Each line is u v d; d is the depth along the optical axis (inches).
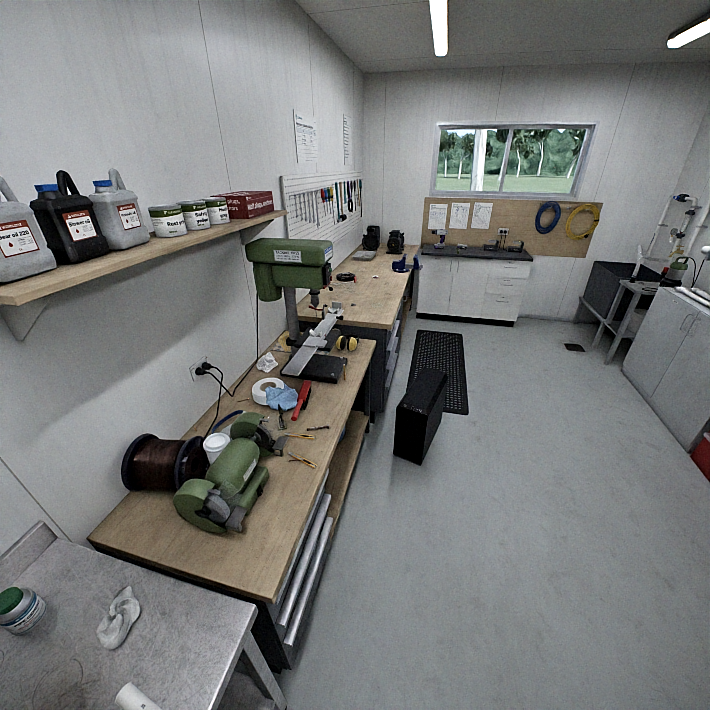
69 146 32.33
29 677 24.60
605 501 76.24
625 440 93.19
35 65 28.43
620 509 74.32
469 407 106.93
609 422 99.87
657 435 94.65
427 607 58.25
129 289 41.37
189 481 36.08
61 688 24.14
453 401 109.15
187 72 45.77
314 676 50.01
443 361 131.13
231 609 29.26
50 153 30.76
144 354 44.83
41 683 24.33
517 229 148.92
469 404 108.25
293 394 62.37
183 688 24.46
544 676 49.47
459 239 157.23
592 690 47.75
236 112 57.71
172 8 41.69
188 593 30.35
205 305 56.14
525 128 132.92
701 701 45.81
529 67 120.15
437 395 83.50
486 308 154.45
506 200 144.14
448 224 155.03
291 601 40.32
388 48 104.10
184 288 50.83
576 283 154.73
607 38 91.60
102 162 35.88
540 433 96.25
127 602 29.15
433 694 48.04
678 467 84.31
